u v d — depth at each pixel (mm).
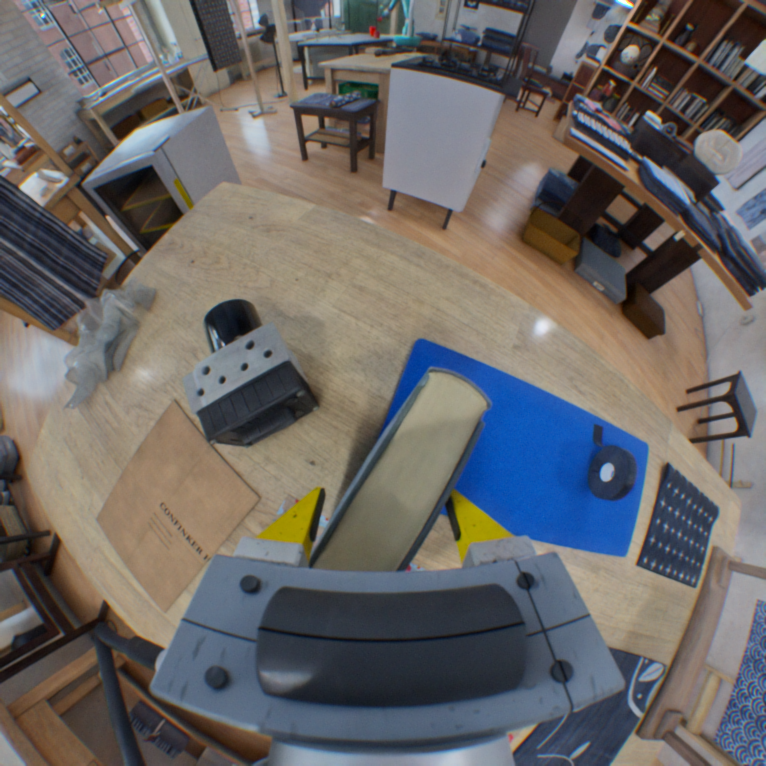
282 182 1580
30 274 362
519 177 1734
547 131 2269
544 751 175
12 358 1167
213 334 280
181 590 270
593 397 370
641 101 1458
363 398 359
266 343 257
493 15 2220
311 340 379
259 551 86
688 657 191
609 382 379
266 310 390
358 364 371
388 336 383
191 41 1547
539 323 401
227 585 62
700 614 220
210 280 406
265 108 2036
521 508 320
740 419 725
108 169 500
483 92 612
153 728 426
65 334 911
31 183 599
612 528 307
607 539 303
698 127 1090
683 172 675
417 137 945
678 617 240
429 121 840
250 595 60
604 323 1350
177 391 353
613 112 1871
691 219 598
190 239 435
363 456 339
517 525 314
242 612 54
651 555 286
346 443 343
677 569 271
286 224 442
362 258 420
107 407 340
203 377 246
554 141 2165
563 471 334
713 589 233
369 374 368
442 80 624
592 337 1315
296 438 342
